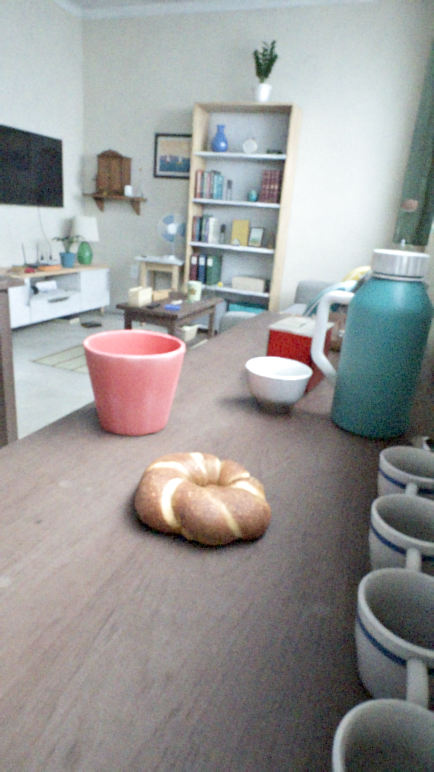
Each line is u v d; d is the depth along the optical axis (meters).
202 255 4.104
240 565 0.346
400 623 0.281
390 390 0.546
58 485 0.425
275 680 0.262
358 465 0.505
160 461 0.414
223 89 3.914
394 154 3.598
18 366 3.144
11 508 0.388
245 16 3.706
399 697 0.240
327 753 0.228
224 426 0.571
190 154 4.153
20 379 2.920
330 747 0.231
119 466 0.464
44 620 0.287
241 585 0.327
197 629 0.290
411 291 0.522
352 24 3.467
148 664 0.265
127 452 0.492
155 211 4.430
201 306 3.300
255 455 0.508
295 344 0.683
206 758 0.222
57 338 3.857
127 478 0.445
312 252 4.016
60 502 0.401
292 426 0.587
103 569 0.331
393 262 0.521
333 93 3.633
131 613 0.297
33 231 4.134
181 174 4.232
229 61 3.838
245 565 0.346
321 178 3.831
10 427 1.892
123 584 0.320
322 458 0.513
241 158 3.884
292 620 0.302
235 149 3.991
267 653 0.278
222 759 0.222
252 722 0.239
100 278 4.492
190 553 0.354
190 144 4.129
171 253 4.233
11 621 0.285
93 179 4.478
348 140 3.685
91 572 0.328
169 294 3.659
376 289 0.533
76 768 0.213
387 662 0.235
